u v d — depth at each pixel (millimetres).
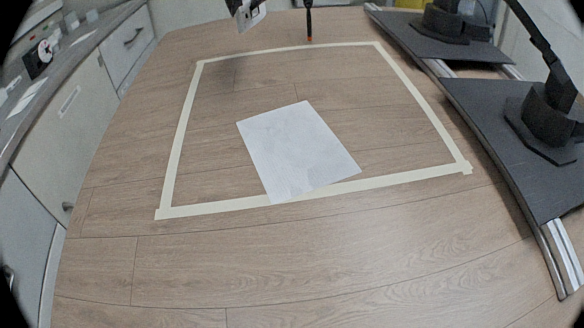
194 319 295
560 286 250
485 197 390
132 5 924
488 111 465
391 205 396
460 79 543
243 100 586
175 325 288
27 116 392
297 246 362
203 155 483
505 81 550
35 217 417
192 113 569
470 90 514
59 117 546
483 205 381
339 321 292
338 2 1261
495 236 342
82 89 659
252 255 356
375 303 303
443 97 573
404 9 1032
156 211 405
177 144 507
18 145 378
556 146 377
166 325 287
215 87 632
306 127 516
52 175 507
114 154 502
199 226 387
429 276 318
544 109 363
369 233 369
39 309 342
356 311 299
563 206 305
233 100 589
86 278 320
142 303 304
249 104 575
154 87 668
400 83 610
